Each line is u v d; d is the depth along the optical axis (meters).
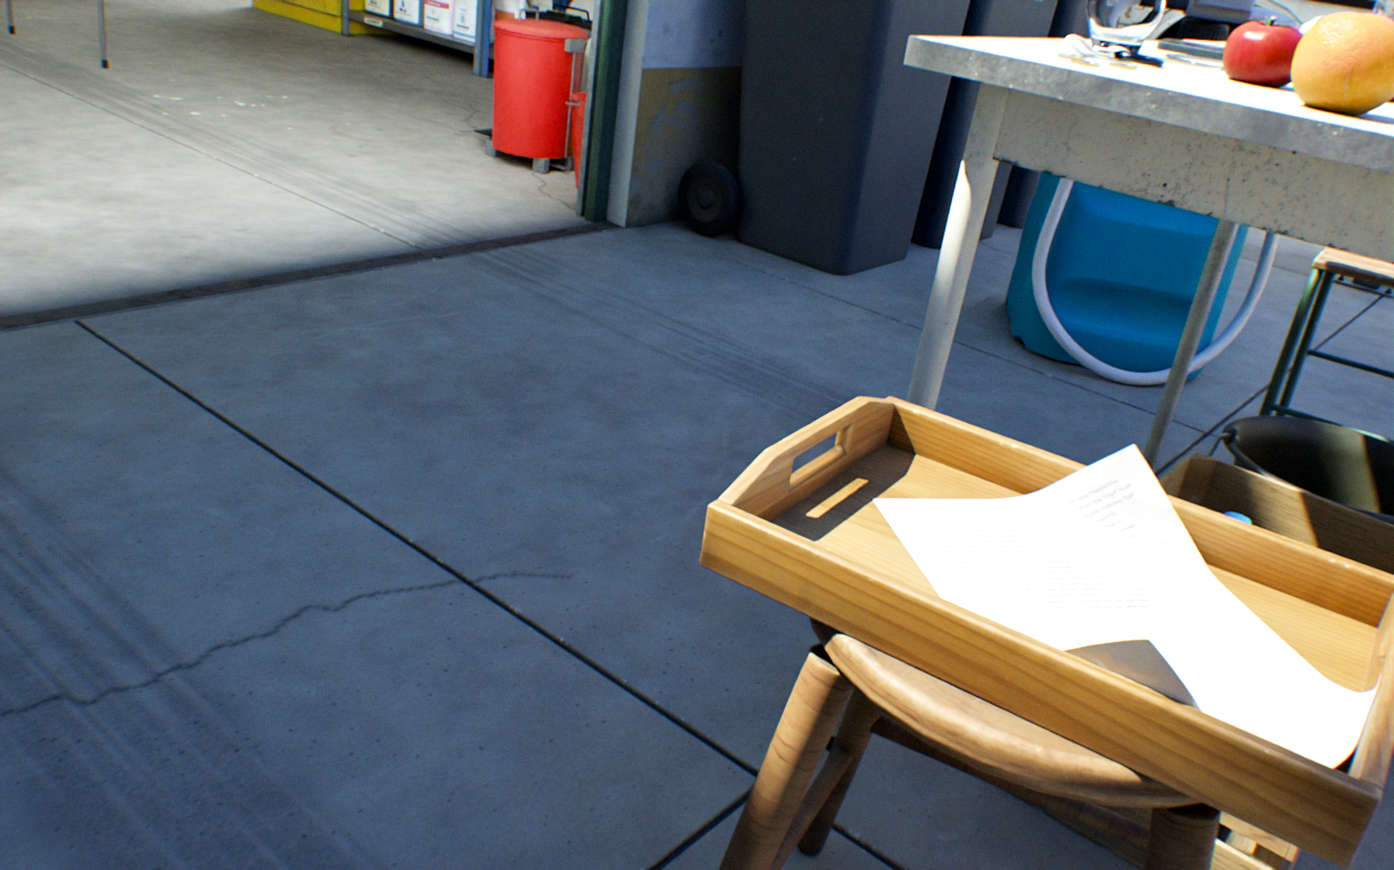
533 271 2.622
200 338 2.022
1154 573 0.777
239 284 2.286
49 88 3.641
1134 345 2.493
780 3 2.793
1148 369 2.507
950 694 0.638
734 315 2.533
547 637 1.372
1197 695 0.653
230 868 0.998
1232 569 0.792
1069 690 0.606
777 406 2.099
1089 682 0.598
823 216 2.892
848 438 0.842
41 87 3.639
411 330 2.192
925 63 0.946
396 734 1.178
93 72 3.956
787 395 2.153
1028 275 2.577
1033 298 2.550
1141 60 1.000
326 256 2.519
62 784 1.057
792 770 0.712
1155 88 0.837
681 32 2.968
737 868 0.742
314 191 2.977
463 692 1.252
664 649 1.374
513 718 1.225
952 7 2.863
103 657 1.224
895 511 0.808
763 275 2.842
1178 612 0.734
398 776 1.125
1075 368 2.523
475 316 2.307
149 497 1.525
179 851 1.007
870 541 0.765
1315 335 3.034
